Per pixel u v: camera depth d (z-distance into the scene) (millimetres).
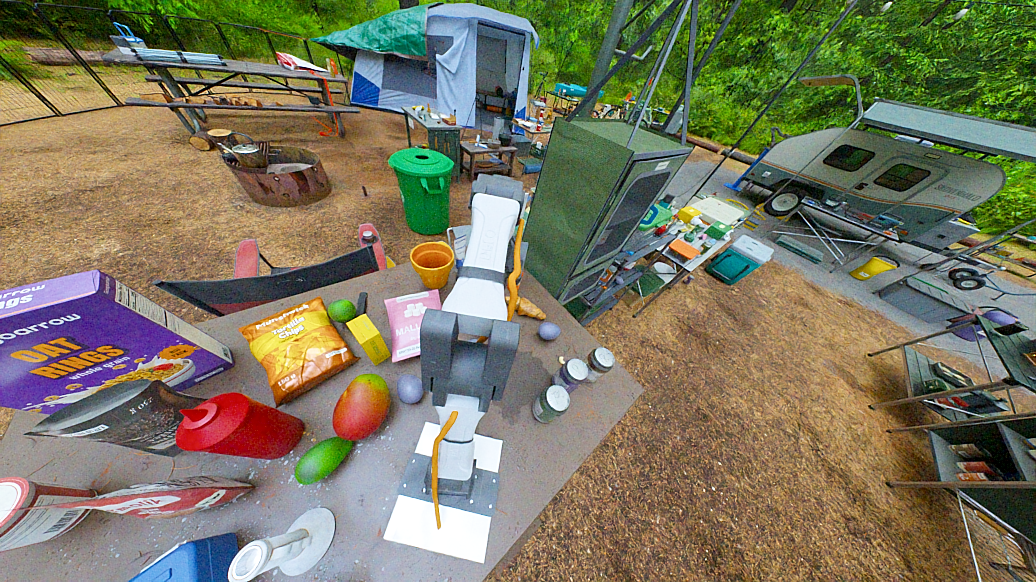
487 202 292
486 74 7027
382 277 814
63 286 338
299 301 698
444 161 2185
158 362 444
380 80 5079
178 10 5028
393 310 665
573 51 12581
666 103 10516
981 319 1894
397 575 388
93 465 413
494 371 221
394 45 4578
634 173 644
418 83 5157
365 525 419
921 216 3826
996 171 3291
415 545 404
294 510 417
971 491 1339
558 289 1002
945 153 3515
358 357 616
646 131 876
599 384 679
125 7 4315
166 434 378
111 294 360
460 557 404
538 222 945
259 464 449
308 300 705
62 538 358
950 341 2870
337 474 458
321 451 426
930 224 3790
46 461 407
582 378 557
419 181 2055
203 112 3601
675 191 5029
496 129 4330
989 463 1454
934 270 4414
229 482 392
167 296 1613
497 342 200
